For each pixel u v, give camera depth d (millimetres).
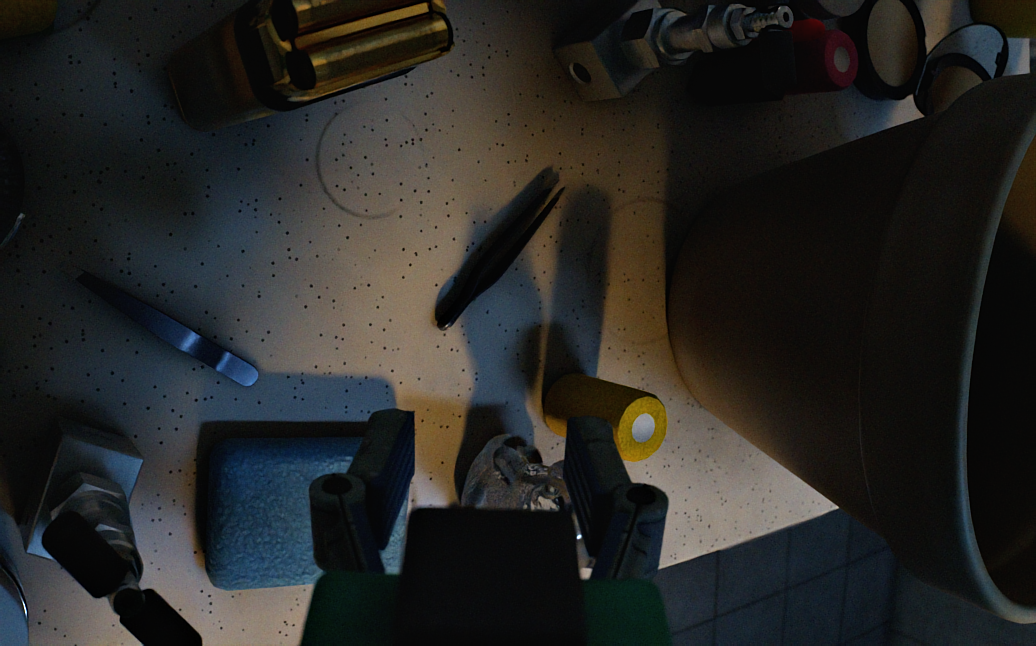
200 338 361
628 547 225
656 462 519
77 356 341
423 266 423
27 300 328
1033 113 318
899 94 582
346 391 409
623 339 495
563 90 454
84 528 236
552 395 463
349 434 412
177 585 374
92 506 294
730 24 375
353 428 413
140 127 345
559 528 170
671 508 531
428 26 266
